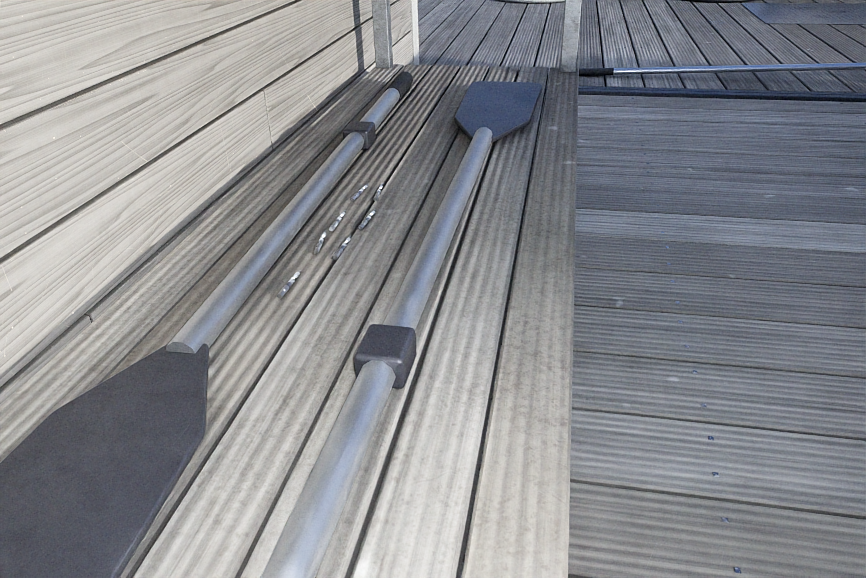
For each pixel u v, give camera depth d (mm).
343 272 855
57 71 763
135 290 830
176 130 1009
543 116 1398
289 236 904
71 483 533
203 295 816
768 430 959
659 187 1719
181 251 917
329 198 1060
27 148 730
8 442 605
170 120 992
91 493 524
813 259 1378
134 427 587
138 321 770
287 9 1368
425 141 1282
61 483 533
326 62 1608
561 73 1705
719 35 3323
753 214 1567
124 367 696
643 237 1482
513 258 881
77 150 806
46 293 774
